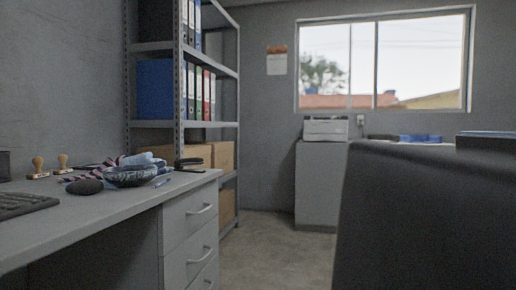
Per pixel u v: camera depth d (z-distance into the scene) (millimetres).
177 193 813
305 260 1848
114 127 1473
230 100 2961
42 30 1095
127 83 1522
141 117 1580
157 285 789
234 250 1994
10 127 990
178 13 1428
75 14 1235
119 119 1508
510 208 128
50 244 438
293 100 2801
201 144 2004
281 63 2809
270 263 1806
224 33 2942
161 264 784
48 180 900
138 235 796
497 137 1169
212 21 2256
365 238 289
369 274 272
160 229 778
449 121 2473
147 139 1749
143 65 1561
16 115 1008
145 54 1697
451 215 162
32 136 1063
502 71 2360
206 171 1106
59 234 455
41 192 739
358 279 301
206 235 1060
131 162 955
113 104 1464
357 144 380
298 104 2870
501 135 1180
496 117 2386
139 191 759
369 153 328
